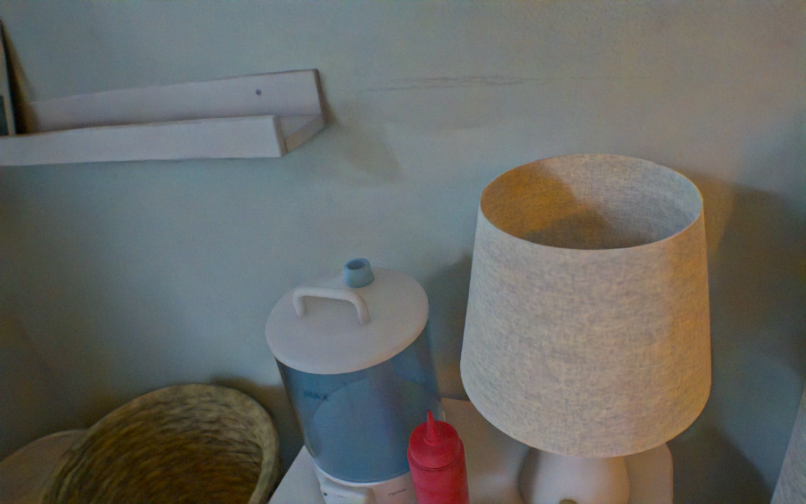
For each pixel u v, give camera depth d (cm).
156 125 60.3
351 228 71.7
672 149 52.0
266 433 83.8
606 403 39.6
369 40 57.5
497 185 48.5
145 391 116.6
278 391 97.3
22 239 104.0
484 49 53.7
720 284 57.2
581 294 37.0
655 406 40.0
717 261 56.1
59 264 103.1
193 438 100.4
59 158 69.6
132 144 63.2
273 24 60.3
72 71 75.1
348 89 61.4
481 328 45.0
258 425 87.4
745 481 70.1
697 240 37.6
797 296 54.5
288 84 62.4
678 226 46.7
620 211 51.8
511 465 65.4
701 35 45.8
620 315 37.0
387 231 69.9
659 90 49.6
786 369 59.3
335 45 59.1
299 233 75.5
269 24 60.5
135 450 96.0
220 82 65.6
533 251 37.8
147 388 115.5
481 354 45.6
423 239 68.5
